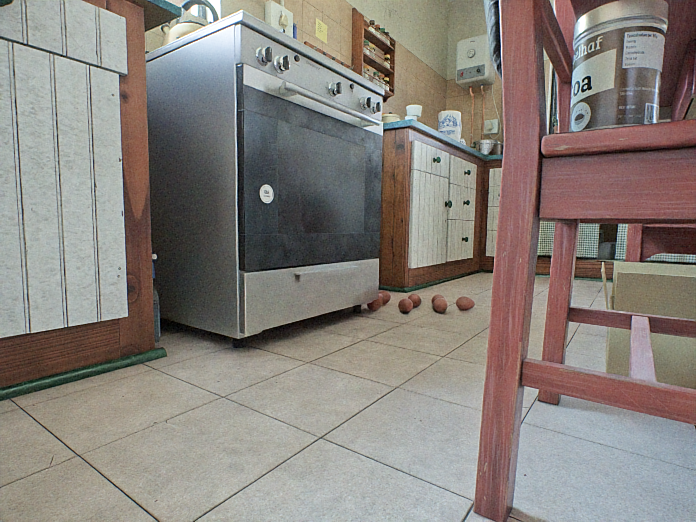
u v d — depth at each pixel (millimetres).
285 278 1173
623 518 487
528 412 766
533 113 421
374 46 2662
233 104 1026
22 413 730
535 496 525
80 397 800
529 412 764
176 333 1275
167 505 498
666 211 371
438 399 817
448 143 2468
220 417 727
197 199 1144
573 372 428
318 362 1026
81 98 853
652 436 681
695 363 839
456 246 2664
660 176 372
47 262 823
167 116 1203
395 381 908
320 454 614
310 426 700
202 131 1109
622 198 390
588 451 633
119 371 943
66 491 521
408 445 643
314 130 1230
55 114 818
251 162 1039
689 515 493
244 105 1009
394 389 868
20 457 594
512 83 431
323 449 628
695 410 371
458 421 725
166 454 608
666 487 546
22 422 697
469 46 3404
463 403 800
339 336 1269
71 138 843
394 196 2142
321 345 1171
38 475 552
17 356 810
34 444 629
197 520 474
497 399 464
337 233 1360
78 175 858
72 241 857
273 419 723
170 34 1347
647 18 387
